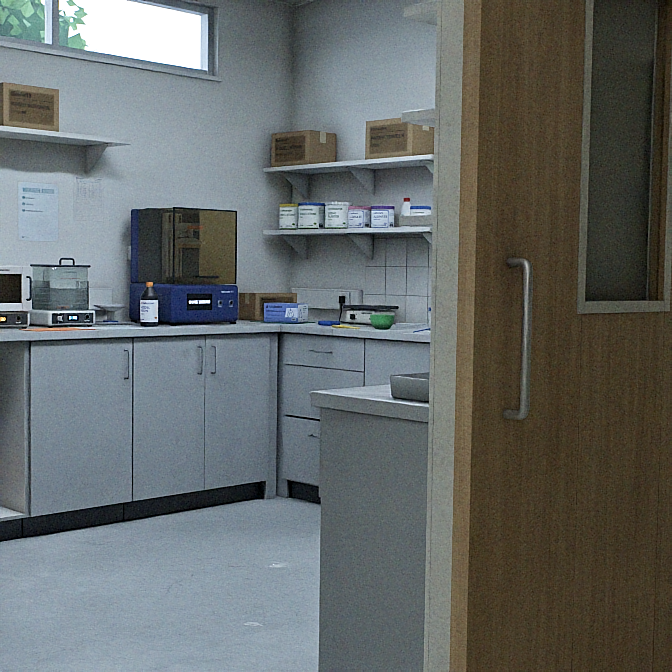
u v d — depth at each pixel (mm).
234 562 4587
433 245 2234
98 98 5696
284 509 5616
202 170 6173
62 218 5591
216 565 4536
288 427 5813
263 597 4104
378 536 2514
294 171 6347
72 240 5637
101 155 5726
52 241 5558
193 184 6136
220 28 6206
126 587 4204
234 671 3344
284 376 5822
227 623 3796
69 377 4982
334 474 2608
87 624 3762
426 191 5889
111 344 5124
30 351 4849
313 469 5689
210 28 6208
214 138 6218
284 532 5124
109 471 5153
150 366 5279
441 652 2253
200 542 4913
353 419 2558
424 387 2445
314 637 3665
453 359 2207
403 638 2470
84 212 5674
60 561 4560
